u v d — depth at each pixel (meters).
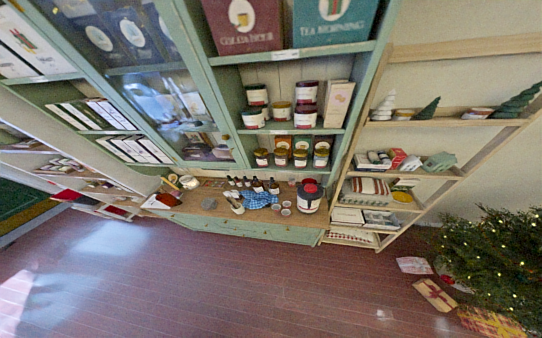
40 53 0.469
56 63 0.488
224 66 0.478
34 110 0.676
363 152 0.857
